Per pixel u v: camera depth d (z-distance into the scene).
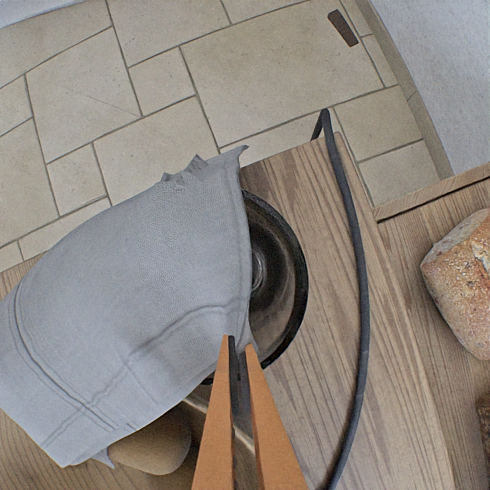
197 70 1.053
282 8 1.040
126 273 0.137
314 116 1.028
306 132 1.030
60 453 0.194
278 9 1.041
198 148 1.049
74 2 1.070
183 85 1.055
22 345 0.171
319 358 0.280
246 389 0.097
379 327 0.278
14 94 1.095
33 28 1.096
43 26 1.093
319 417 0.280
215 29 1.051
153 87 1.061
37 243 1.080
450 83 0.772
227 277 0.124
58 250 0.179
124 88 1.067
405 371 0.276
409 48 0.876
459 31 0.651
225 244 0.125
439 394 0.551
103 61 1.074
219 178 0.135
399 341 0.276
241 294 0.120
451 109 0.815
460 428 0.547
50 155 1.081
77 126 1.076
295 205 0.283
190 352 0.139
